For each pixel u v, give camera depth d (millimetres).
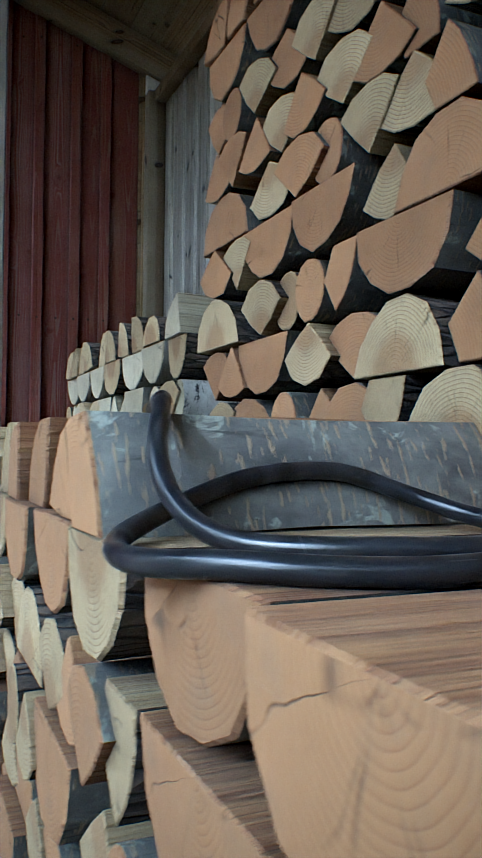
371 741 187
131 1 2755
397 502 555
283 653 231
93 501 465
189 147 2670
